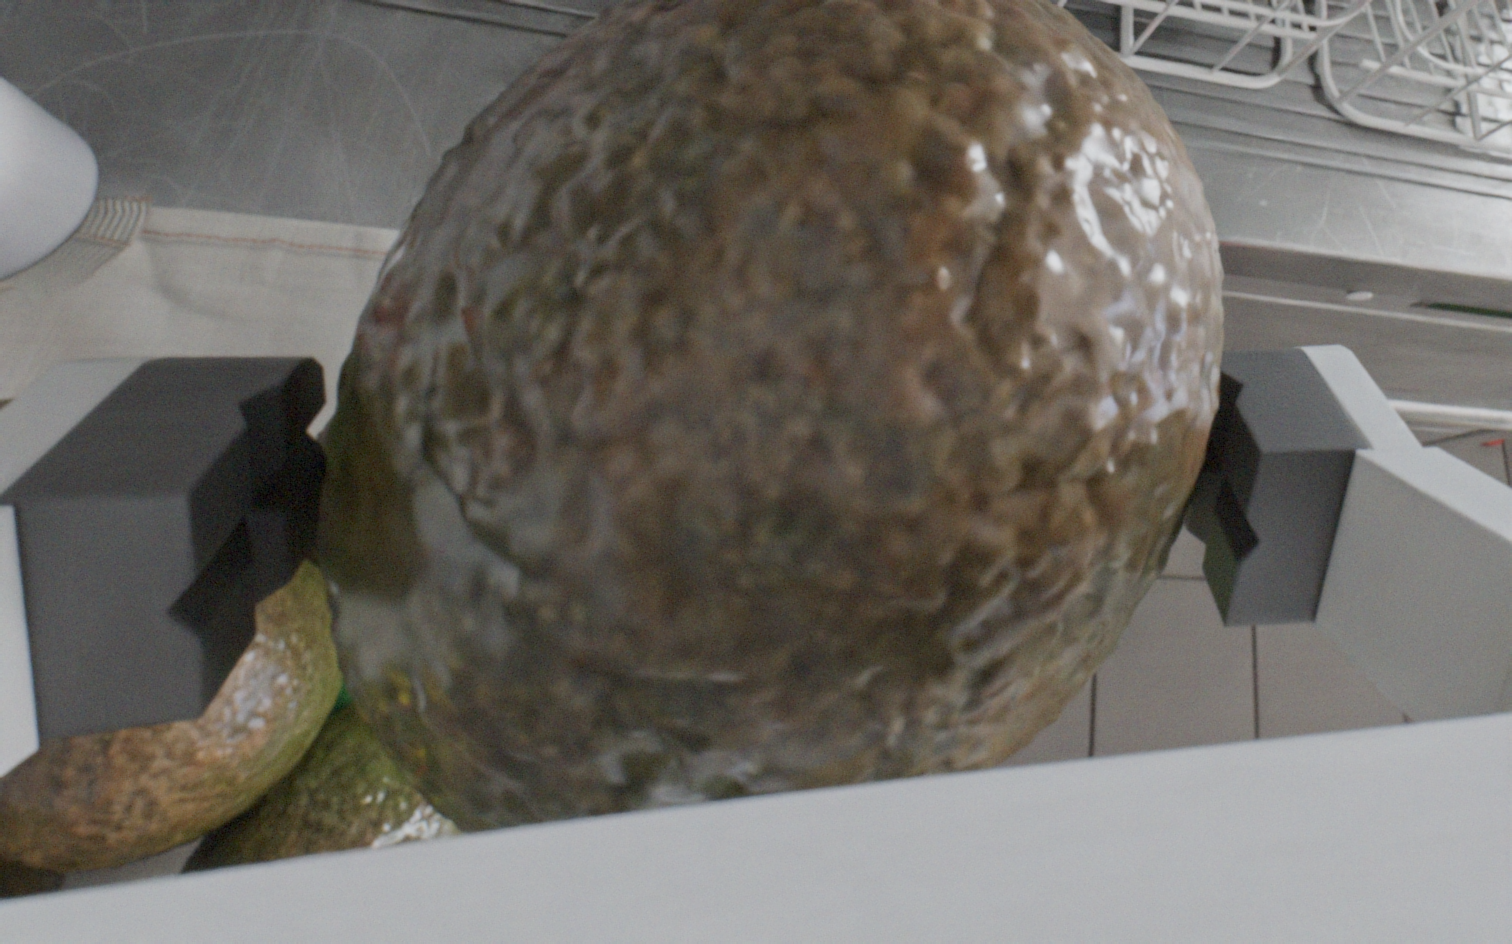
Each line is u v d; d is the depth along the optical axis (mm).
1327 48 594
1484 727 55
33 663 68
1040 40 82
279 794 280
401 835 280
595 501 63
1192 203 86
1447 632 82
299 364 80
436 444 67
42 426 71
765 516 63
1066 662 75
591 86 75
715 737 65
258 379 78
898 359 64
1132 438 73
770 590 63
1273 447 87
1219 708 1253
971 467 66
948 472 65
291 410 80
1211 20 532
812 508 64
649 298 65
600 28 82
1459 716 82
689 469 63
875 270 66
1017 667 72
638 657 63
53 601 67
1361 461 87
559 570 63
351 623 74
